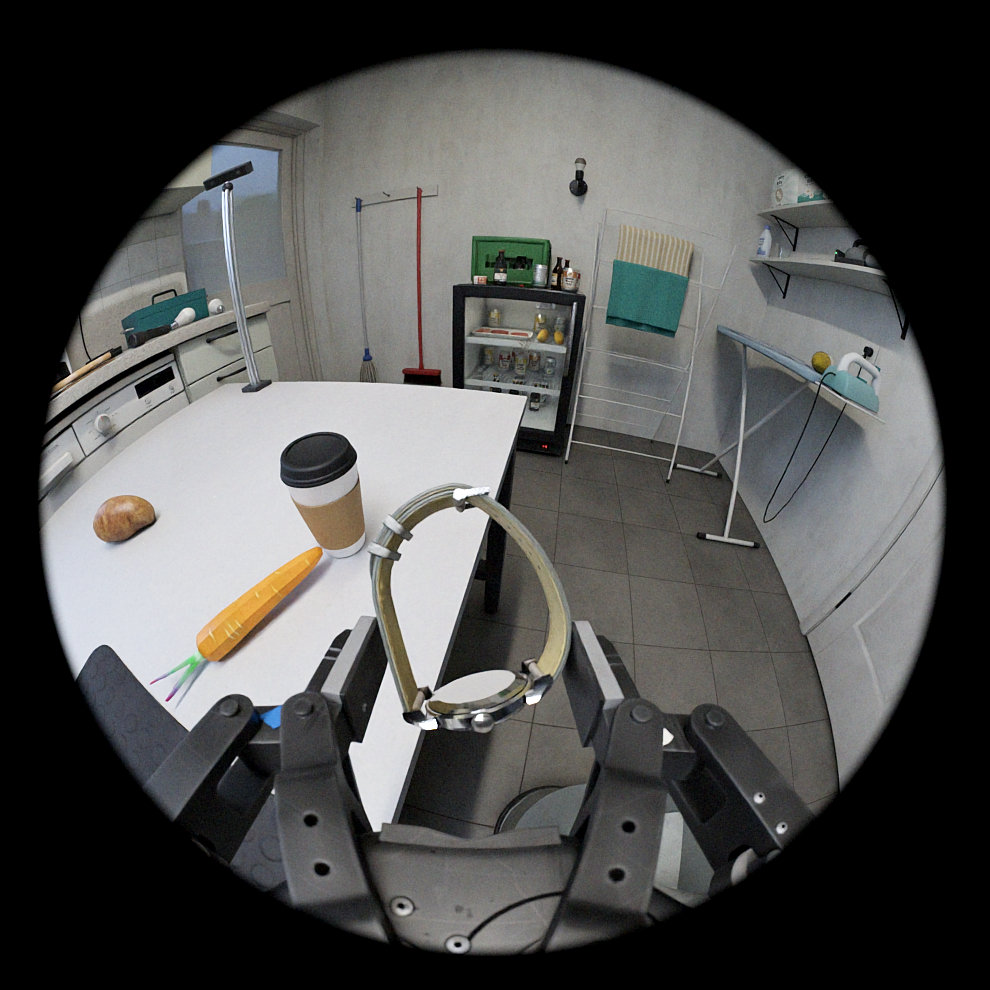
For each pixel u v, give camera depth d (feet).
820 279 2.640
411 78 2.620
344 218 4.863
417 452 1.416
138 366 1.823
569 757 2.217
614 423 6.796
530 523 4.496
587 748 2.273
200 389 2.336
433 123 3.402
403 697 0.285
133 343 1.562
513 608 3.434
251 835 0.311
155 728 0.403
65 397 0.916
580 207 4.207
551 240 4.729
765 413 4.621
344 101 2.916
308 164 3.880
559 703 2.618
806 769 1.627
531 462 5.706
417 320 6.220
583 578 3.783
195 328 2.008
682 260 4.120
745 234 3.578
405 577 0.897
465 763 2.169
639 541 4.297
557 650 0.326
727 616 3.293
